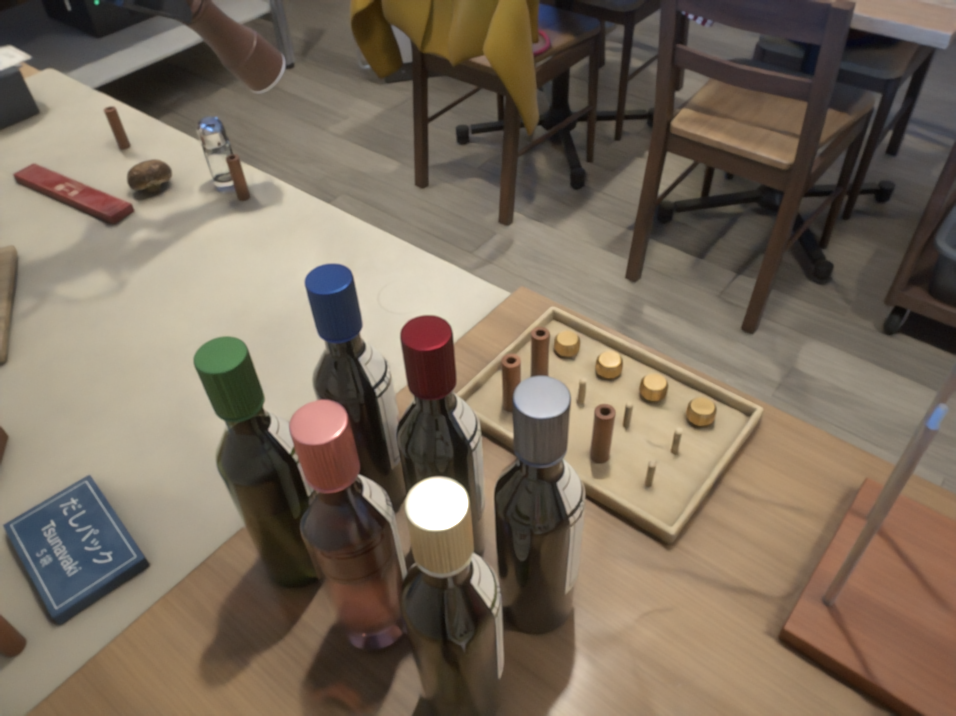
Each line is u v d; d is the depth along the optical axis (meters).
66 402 0.801
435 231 2.297
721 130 1.768
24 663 0.606
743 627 0.583
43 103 1.278
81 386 0.816
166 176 1.058
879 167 2.444
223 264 0.954
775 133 1.750
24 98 1.224
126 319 0.889
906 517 0.624
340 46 3.241
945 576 0.586
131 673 0.576
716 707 0.543
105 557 0.653
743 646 0.573
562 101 2.551
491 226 2.304
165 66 3.170
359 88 2.965
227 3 3.009
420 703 0.553
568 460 0.693
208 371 0.459
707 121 1.799
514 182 2.222
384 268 0.936
